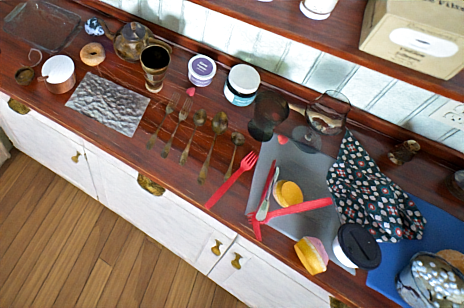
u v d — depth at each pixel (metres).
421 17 0.632
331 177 0.975
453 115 0.920
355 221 0.905
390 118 1.032
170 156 1.011
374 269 0.792
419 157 1.017
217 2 0.810
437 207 0.937
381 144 1.038
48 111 1.107
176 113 1.097
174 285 1.557
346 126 1.072
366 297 0.822
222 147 1.028
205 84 1.152
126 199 1.416
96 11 1.388
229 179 0.958
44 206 1.756
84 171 1.432
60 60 1.149
